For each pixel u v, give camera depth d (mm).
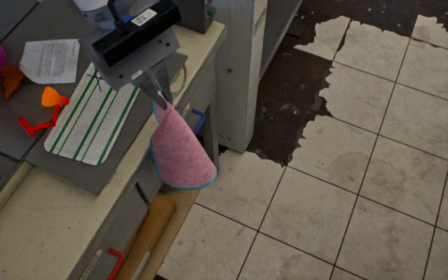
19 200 760
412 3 2234
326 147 1809
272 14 1598
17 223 739
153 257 1431
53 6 931
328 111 1906
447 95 1935
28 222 740
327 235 1622
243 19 1049
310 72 2012
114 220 797
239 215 1665
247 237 1621
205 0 855
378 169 1756
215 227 1642
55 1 938
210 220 1656
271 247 1601
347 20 2171
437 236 1616
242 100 1392
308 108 1917
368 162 1774
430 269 1556
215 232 1632
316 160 1779
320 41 2103
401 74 1997
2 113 794
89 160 740
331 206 1679
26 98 810
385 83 1972
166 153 788
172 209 1466
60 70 840
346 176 1742
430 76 1990
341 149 1804
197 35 950
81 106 796
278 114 1901
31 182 777
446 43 2088
